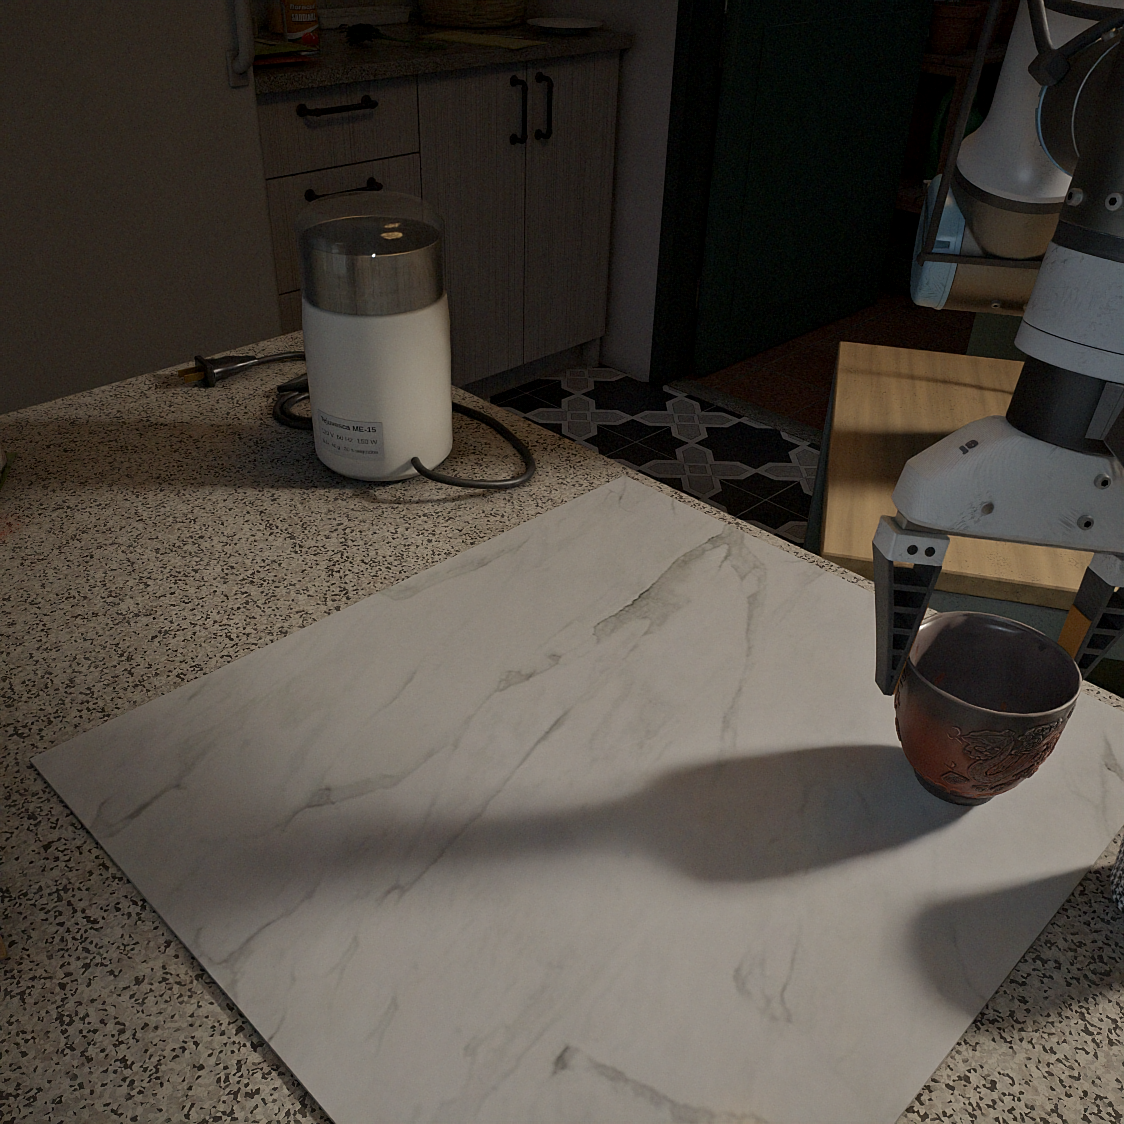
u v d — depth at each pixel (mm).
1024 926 445
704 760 522
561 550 677
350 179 2353
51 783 498
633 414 2964
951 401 903
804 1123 373
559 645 595
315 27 2297
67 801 489
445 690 561
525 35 2644
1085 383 412
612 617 619
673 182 2820
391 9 2810
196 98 1937
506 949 429
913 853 476
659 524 707
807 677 577
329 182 2320
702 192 2900
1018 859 475
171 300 2057
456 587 640
